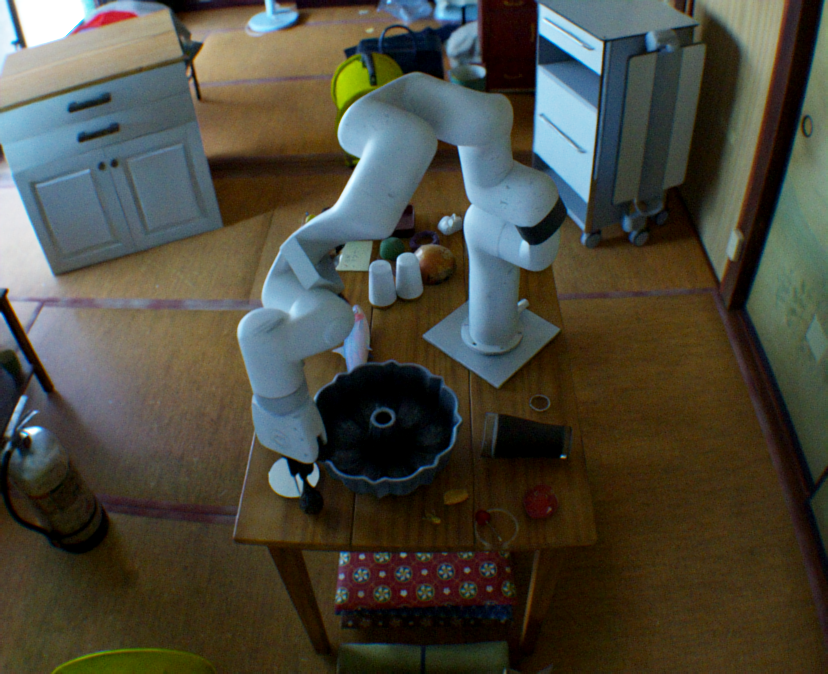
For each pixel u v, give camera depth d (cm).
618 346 229.5
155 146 265.9
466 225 125.8
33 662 147.6
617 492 185.1
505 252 121.7
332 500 114.8
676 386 213.3
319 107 378.0
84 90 242.9
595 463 193.9
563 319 241.9
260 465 121.2
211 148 351.7
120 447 207.8
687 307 240.8
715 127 248.7
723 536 168.5
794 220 193.9
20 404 159.2
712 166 254.0
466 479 116.6
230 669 150.2
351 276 161.0
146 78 250.1
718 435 196.0
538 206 110.7
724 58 234.7
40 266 283.9
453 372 136.4
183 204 284.3
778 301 205.3
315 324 90.4
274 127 364.0
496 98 100.1
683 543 169.0
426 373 124.4
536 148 286.2
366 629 158.8
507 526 108.4
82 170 259.5
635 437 199.6
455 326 145.0
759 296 220.5
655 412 206.2
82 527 171.3
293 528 110.6
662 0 300.6
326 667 150.7
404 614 153.4
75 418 217.3
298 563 122.2
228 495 193.3
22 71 258.4
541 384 132.1
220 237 292.2
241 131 363.4
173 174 275.3
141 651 117.9
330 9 500.1
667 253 265.2
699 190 269.7
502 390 131.8
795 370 191.1
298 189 316.8
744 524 170.3
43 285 273.6
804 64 179.5
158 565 174.5
